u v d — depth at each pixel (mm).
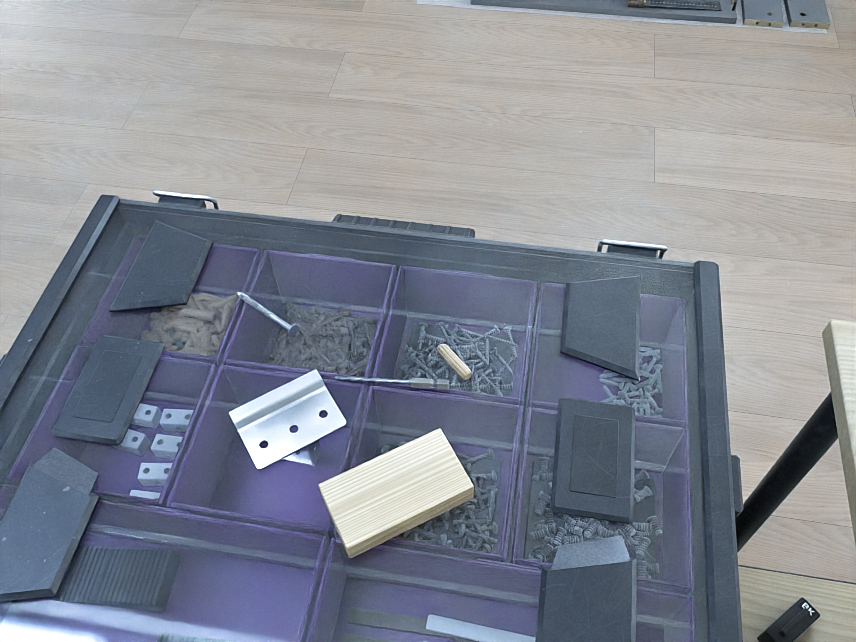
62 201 1740
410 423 602
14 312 1555
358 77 1980
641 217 1666
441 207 1699
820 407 591
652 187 1719
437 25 2107
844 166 1743
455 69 1989
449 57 2020
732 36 2044
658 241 1624
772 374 1425
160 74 2008
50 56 2067
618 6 2102
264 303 659
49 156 1830
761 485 700
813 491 1289
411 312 684
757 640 815
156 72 2014
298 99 1933
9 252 1652
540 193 1717
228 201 1726
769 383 1414
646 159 1773
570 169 1760
